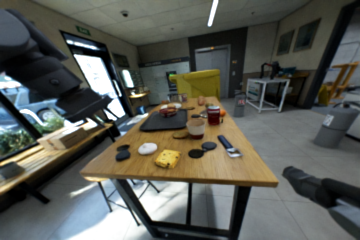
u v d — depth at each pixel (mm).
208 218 921
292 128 2015
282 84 3263
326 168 1217
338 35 2007
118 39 3185
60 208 1136
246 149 425
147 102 4671
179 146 490
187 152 447
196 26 3014
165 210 1012
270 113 2730
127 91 3413
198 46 3889
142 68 4062
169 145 506
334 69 3342
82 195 1243
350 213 235
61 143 1393
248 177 317
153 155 453
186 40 3850
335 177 1116
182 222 916
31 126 1536
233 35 3615
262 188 1096
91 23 2252
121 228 924
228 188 1134
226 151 427
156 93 4465
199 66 4303
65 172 1614
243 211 483
